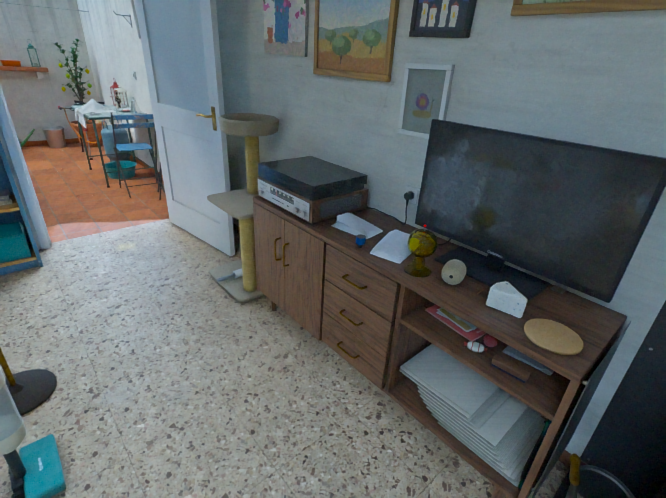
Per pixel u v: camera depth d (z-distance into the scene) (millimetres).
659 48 989
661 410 1197
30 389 1640
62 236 3004
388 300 1391
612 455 1347
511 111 1302
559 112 1195
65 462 1396
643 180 987
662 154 1038
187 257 2814
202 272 2635
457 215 1430
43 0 5019
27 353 1867
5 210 2345
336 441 1528
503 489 1240
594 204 1084
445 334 1337
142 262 2712
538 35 1184
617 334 1188
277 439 1522
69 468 1377
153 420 1569
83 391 1681
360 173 1934
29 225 2450
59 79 5415
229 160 3012
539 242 1227
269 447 1489
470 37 1342
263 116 2321
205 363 1869
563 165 1117
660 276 1111
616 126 1097
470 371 1521
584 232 1121
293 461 1443
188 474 1378
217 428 1551
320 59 1911
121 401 1644
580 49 1114
